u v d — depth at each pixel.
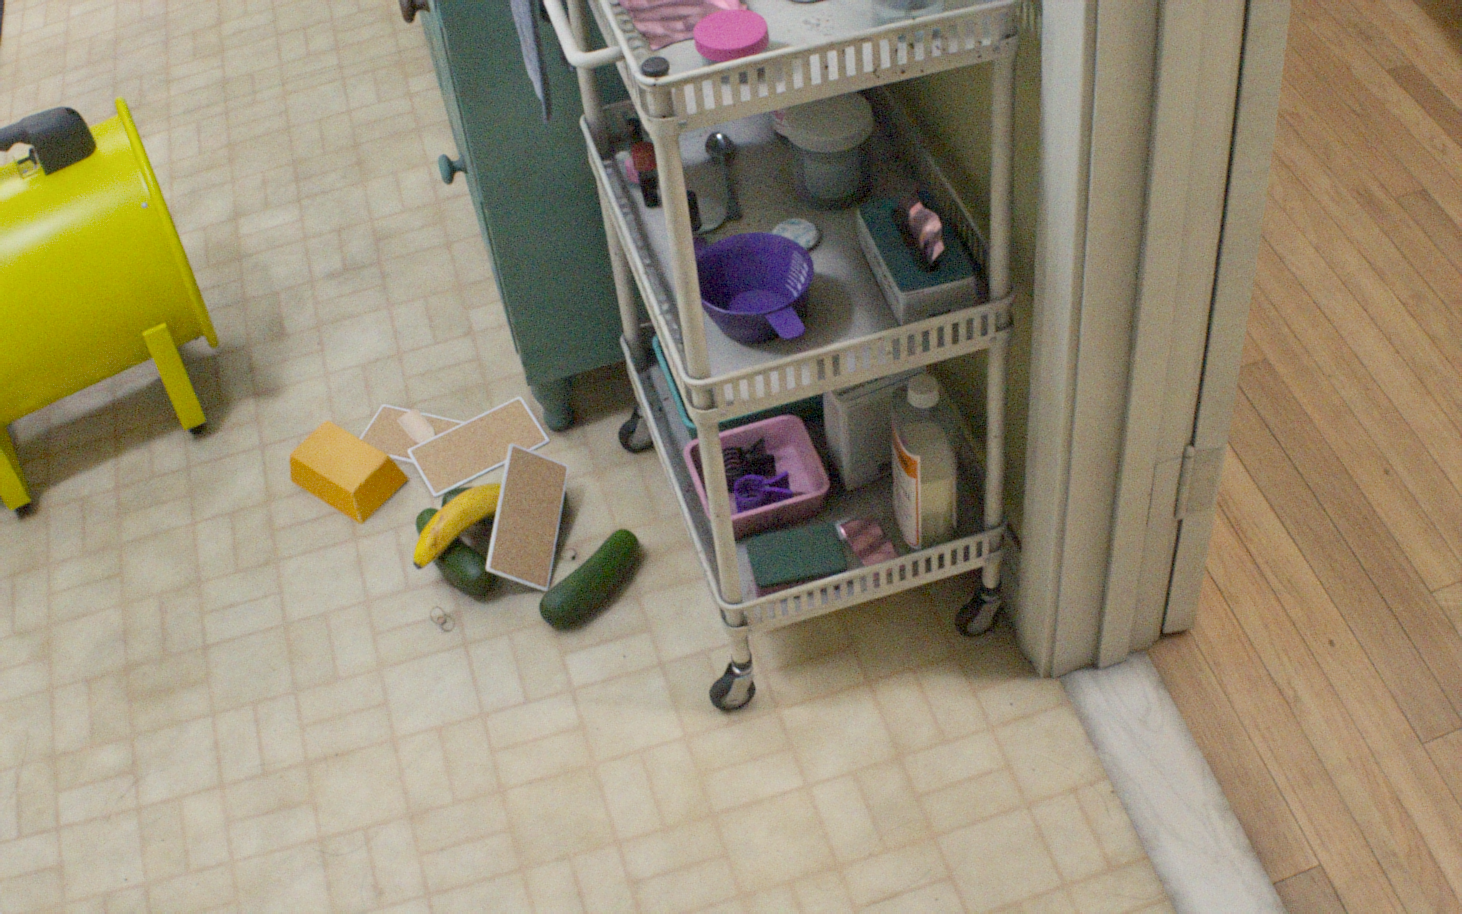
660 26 1.351
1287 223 2.269
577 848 1.704
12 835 1.754
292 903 1.679
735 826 1.707
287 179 2.535
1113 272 1.387
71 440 2.183
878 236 1.548
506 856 1.703
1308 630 1.805
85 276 1.932
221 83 2.750
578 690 1.840
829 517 1.801
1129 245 1.371
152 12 2.954
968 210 1.643
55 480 2.133
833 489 1.827
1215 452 1.597
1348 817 1.639
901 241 1.541
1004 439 1.623
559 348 1.998
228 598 1.970
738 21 1.285
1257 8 1.231
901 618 1.870
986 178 1.561
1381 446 1.977
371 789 1.771
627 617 1.904
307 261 2.391
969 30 1.315
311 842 1.729
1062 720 1.759
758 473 1.832
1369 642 1.784
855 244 1.623
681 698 1.822
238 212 2.491
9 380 1.946
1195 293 1.435
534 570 1.934
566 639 1.889
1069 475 1.563
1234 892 1.593
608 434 2.101
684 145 1.755
